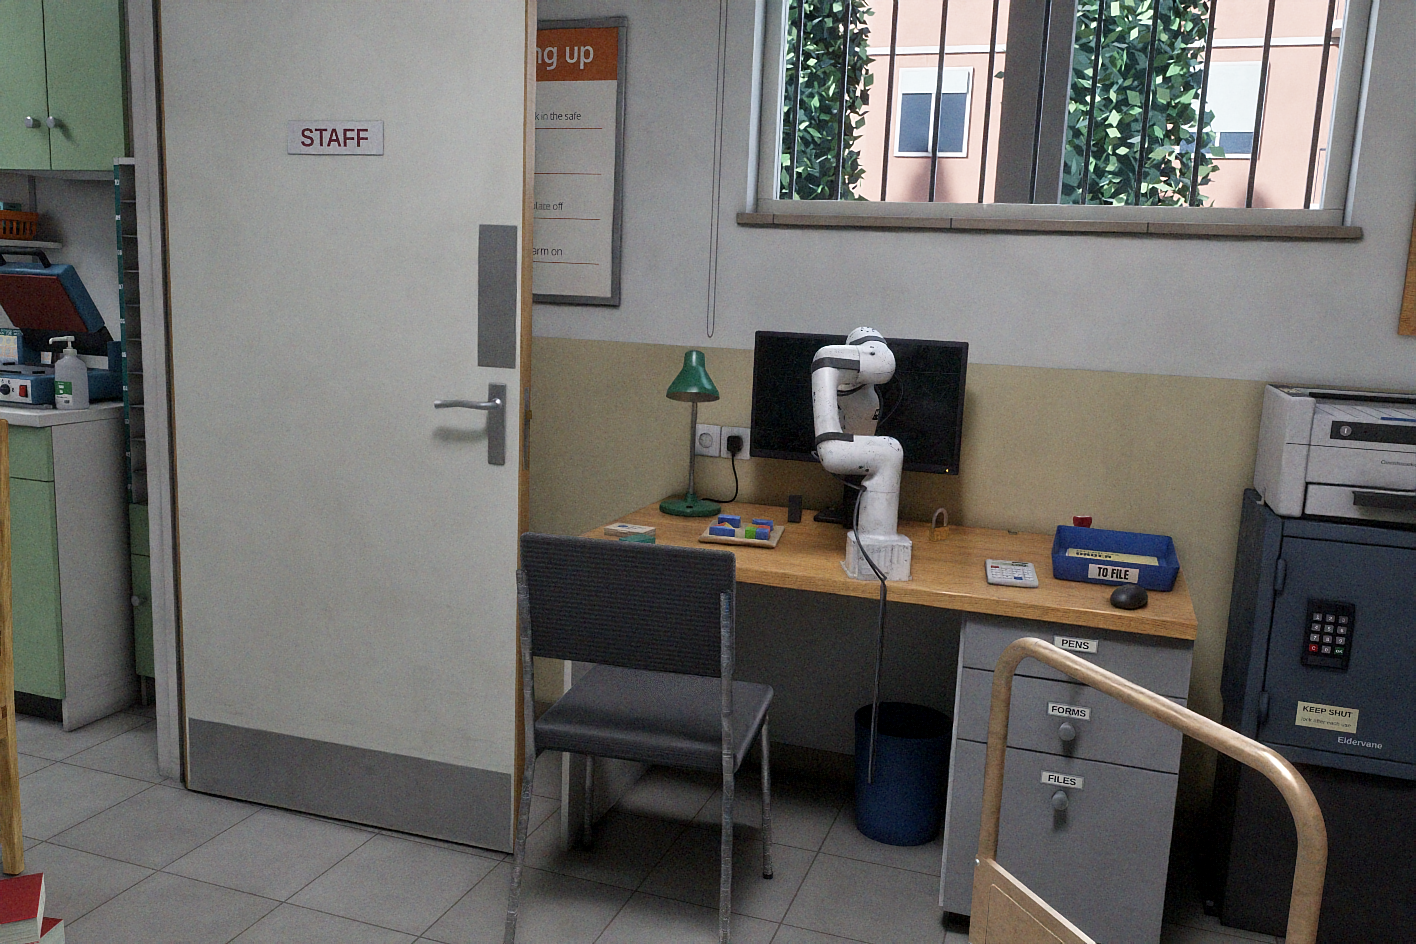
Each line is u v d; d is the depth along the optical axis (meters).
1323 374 2.571
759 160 3.010
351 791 2.713
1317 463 2.243
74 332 3.369
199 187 2.593
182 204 2.613
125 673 3.365
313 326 2.559
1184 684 2.128
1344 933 2.368
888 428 2.734
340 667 2.672
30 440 3.056
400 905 2.389
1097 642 2.166
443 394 2.489
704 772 3.105
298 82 2.481
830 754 3.073
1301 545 2.269
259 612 2.717
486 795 2.605
